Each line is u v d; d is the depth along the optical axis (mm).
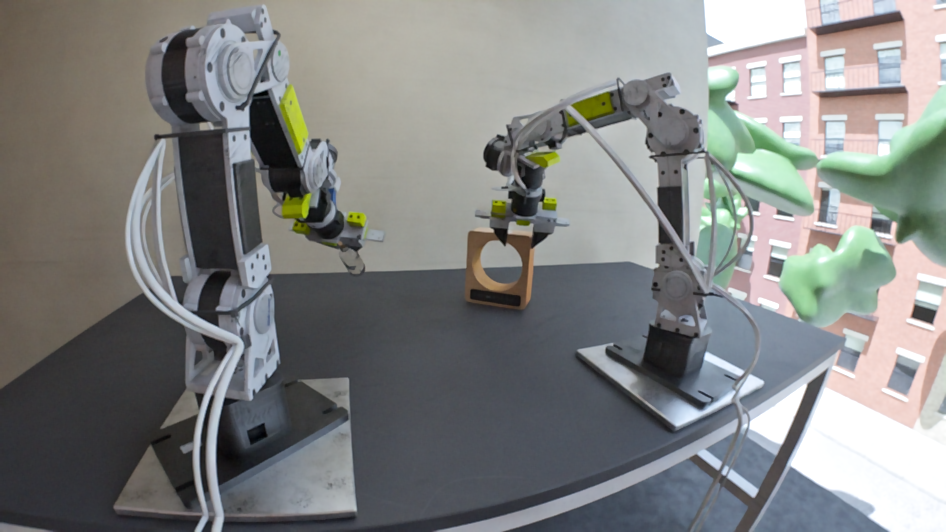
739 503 931
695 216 1620
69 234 807
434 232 1227
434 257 1244
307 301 799
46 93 681
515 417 429
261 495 254
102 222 850
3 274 713
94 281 868
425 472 328
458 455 357
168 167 905
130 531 183
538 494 306
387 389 478
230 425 276
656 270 505
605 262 1378
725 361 555
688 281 465
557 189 1340
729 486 826
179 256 968
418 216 1198
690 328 468
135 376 396
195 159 258
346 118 1061
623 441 375
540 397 475
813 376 559
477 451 365
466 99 1165
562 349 626
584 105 547
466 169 1216
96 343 453
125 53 768
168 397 373
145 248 288
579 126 581
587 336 682
